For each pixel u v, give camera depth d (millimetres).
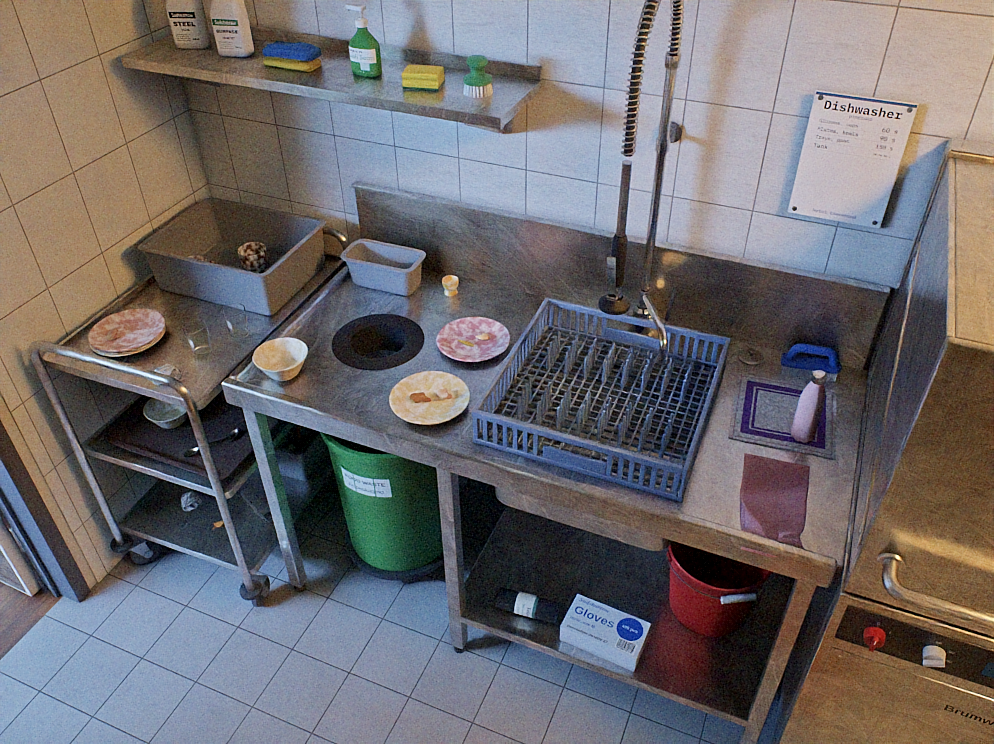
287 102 2398
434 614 2599
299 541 2827
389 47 2148
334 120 2370
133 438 2455
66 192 2219
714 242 2128
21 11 1976
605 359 2176
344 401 2069
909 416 1383
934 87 1721
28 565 2601
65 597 2654
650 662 2246
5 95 1991
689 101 1940
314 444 2757
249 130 2516
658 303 2283
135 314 2336
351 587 2680
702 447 1937
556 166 2178
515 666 2458
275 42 2129
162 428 2489
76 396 2421
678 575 2177
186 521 2651
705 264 2155
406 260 2465
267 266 2576
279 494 2382
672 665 2238
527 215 2292
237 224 2631
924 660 1599
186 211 2549
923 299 1564
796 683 1946
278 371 2072
